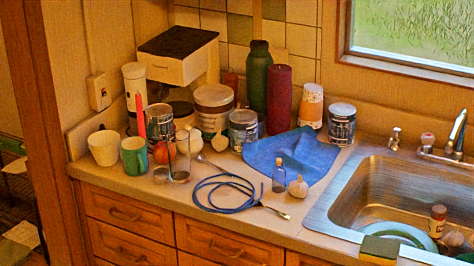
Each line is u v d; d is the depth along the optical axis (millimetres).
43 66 1824
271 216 1747
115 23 2095
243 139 1999
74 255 2139
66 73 1937
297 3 2070
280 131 2094
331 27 2054
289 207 1780
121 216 2014
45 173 1996
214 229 1826
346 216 1921
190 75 2079
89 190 2031
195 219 1846
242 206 1778
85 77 2020
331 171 1929
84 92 2032
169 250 1966
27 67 1815
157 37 2160
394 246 1565
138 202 1937
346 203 1899
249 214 1758
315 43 2104
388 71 2016
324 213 1744
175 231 1926
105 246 2138
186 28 2225
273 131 2100
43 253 2798
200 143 2005
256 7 2150
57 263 2200
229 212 1759
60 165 1984
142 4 2202
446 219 1966
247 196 1831
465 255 1741
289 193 1838
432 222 1880
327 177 1902
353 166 1942
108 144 2028
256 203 1797
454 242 1840
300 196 1799
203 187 1876
